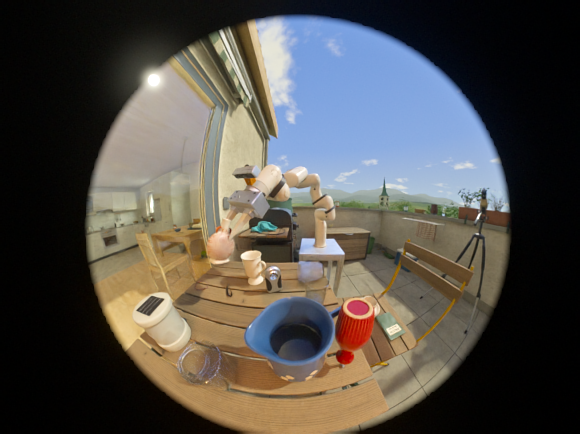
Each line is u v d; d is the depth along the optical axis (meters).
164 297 0.112
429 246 1.034
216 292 0.300
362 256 1.869
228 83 0.394
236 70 0.286
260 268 0.388
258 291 0.347
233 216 0.285
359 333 0.081
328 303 0.292
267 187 0.310
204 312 0.206
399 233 1.725
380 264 1.626
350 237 1.775
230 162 0.854
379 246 2.353
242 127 0.914
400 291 0.916
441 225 0.833
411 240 1.417
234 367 0.094
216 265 0.479
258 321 0.100
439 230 0.868
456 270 0.149
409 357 0.237
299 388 0.073
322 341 0.090
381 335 0.279
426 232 1.023
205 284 0.330
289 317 0.140
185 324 0.129
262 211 0.287
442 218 0.802
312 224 2.262
